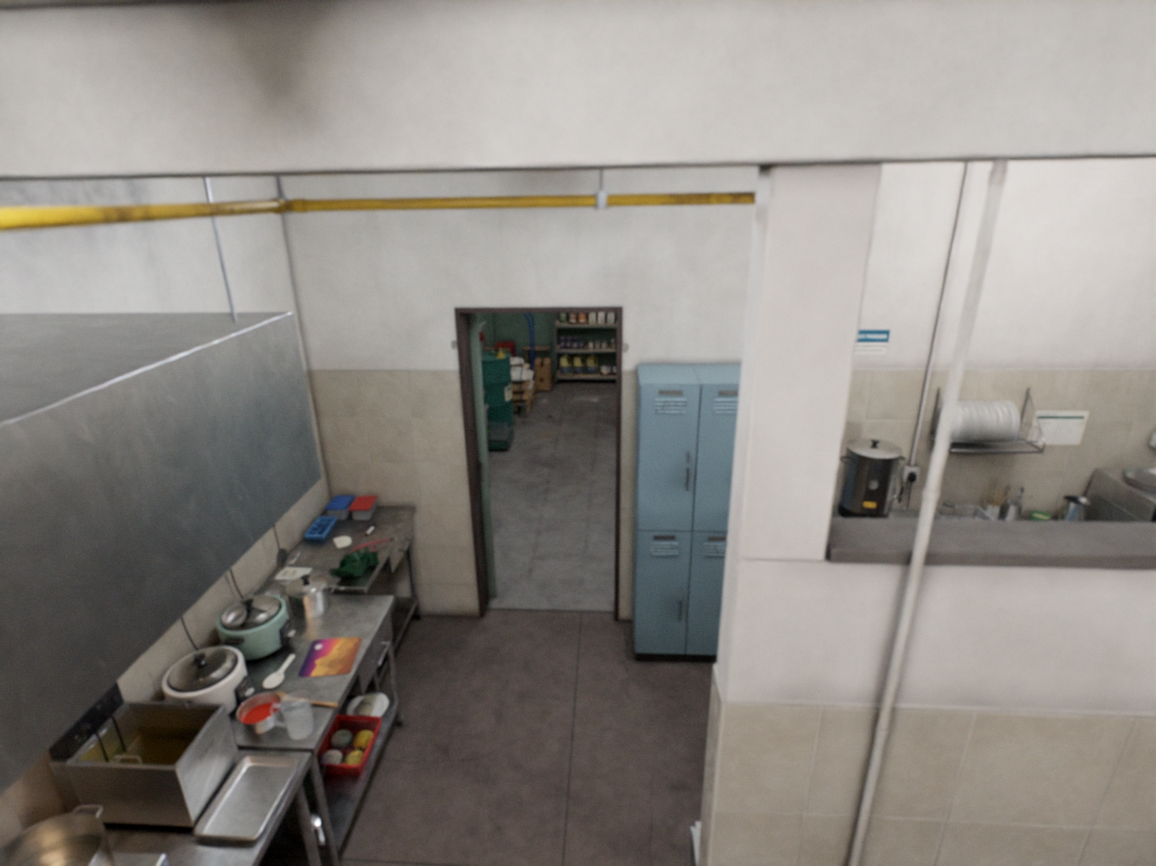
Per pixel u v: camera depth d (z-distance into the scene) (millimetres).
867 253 972
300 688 2648
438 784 3147
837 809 1380
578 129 894
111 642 1107
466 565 4241
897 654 1202
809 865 1448
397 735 3435
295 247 3560
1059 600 1167
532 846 2841
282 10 864
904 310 3475
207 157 938
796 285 996
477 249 3501
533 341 9337
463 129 903
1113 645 1195
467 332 3824
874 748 1294
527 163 914
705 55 851
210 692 2412
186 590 1302
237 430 1476
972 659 1226
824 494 1121
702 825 1553
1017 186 3221
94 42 892
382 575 4313
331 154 926
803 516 1139
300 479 1778
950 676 1243
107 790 2017
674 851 2809
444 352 3725
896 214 3303
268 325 1607
